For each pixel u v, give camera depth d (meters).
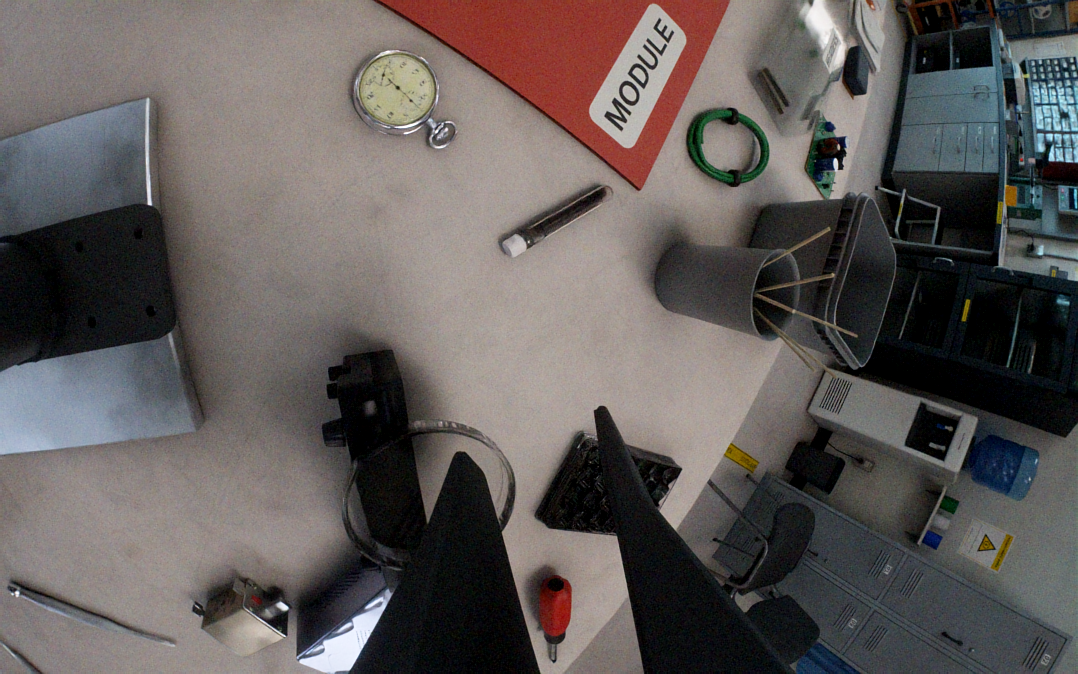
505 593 0.091
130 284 0.142
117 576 0.164
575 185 0.265
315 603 0.231
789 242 0.311
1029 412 1.079
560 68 0.239
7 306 0.083
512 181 0.246
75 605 0.143
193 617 0.194
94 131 0.122
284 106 0.180
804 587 1.493
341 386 0.172
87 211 0.129
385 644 0.061
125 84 0.133
